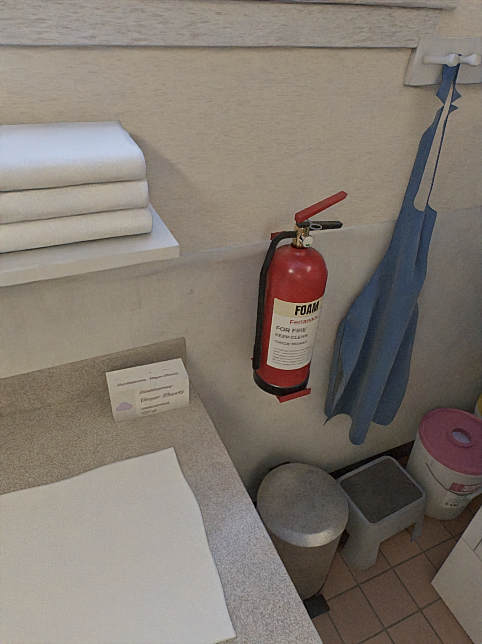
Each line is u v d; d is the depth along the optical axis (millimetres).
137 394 1016
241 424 1461
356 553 1670
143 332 1090
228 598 764
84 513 865
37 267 604
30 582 764
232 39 791
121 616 731
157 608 743
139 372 1045
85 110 775
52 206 605
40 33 678
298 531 1369
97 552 809
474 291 1578
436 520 1868
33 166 576
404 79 991
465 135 1159
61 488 902
